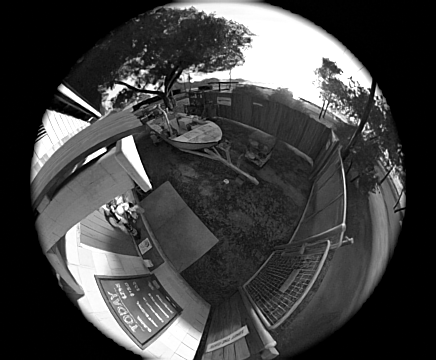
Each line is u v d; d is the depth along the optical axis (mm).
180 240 2116
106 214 944
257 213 2415
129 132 90
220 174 3189
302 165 3320
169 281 1157
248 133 4679
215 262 1824
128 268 685
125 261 731
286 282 684
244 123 5274
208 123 3330
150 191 2951
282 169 3216
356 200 1997
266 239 2028
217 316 802
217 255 1914
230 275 1639
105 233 719
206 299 1310
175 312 573
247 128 5030
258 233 2131
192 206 2617
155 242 1927
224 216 2430
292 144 3940
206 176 3171
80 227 360
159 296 678
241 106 4604
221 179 3076
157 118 5041
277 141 4275
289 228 2099
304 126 2967
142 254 1136
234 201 2646
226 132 4773
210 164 3467
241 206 2554
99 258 396
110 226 896
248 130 4882
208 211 2523
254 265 1721
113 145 6166
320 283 1001
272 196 2654
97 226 638
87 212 97
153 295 622
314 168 2859
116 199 1685
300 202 2460
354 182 2571
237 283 1518
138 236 1294
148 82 6162
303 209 2330
